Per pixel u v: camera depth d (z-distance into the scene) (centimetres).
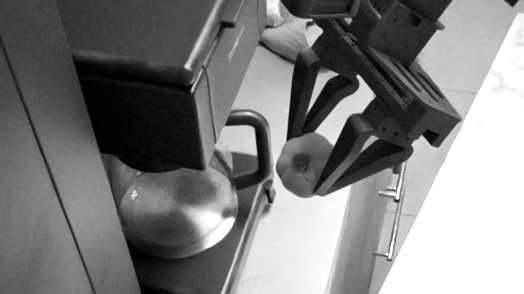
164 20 60.2
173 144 62.4
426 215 106.2
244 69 70.9
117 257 64.3
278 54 109.5
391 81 55.3
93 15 61.1
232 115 76.3
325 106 60.2
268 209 91.1
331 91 60.3
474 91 232.6
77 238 56.2
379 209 163.8
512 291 97.7
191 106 58.6
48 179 50.5
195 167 63.8
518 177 109.9
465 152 113.5
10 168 45.7
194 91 57.9
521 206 106.5
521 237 103.1
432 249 102.4
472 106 119.7
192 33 59.0
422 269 100.5
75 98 52.3
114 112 61.5
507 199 107.4
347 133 52.9
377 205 154.4
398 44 53.0
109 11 61.3
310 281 84.2
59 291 54.8
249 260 86.4
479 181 109.8
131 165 74.5
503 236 103.3
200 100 59.4
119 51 58.0
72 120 52.4
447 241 103.2
